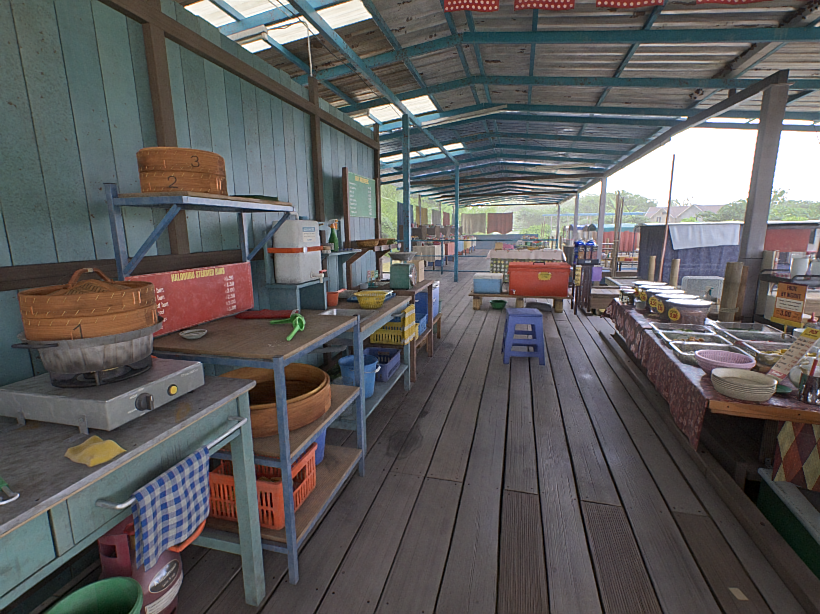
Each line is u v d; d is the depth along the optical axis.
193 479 1.008
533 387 3.301
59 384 1.034
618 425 2.658
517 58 4.147
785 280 3.040
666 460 2.259
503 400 3.058
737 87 4.006
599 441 2.472
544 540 1.694
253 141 2.392
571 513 1.848
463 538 1.706
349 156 3.718
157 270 1.737
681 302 3.273
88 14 1.481
